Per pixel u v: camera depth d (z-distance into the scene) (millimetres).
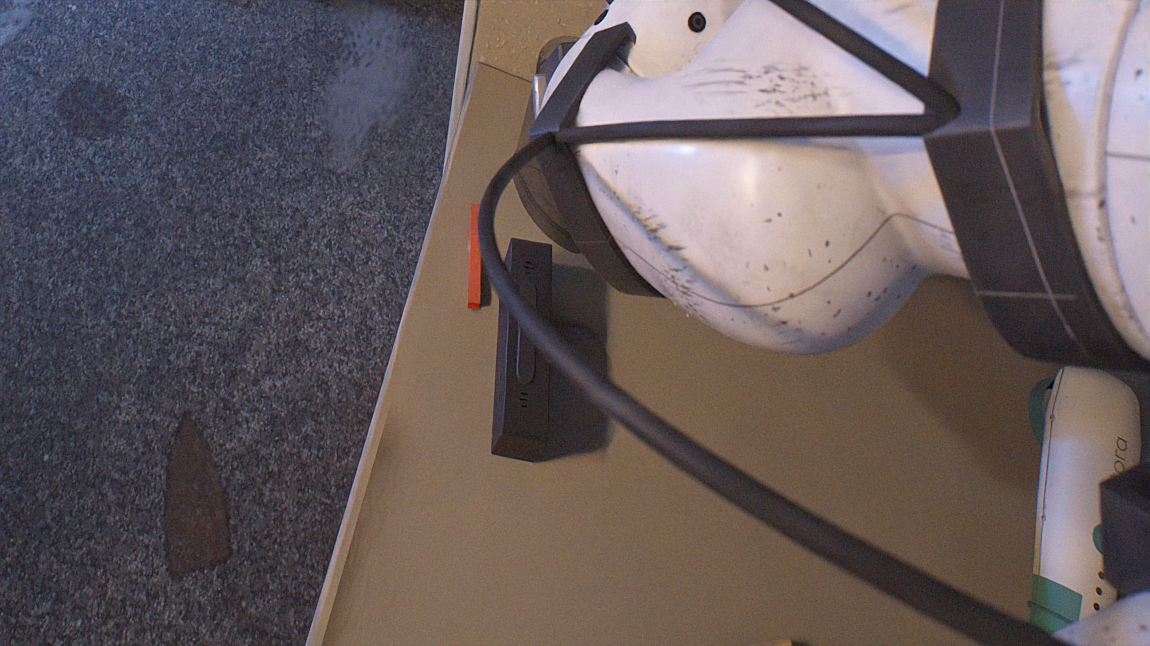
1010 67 144
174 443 1378
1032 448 549
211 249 1573
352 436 1388
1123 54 129
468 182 667
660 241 225
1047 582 457
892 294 191
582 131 256
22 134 1708
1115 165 128
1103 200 131
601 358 589
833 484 539
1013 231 143
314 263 1560
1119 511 128
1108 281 133
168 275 1543
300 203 1628
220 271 1549
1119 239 129
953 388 573
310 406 1415
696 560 516
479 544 522
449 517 531
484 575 512
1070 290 138
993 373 578
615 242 275
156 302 1514
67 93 1766
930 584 93
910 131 155
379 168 1672
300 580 1266
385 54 1826
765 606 500
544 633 494
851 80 189
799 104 195
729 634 493
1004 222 144
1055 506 468
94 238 1582
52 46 1834
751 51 212
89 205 1621
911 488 537
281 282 1538
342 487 1343
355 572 513
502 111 704
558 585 509
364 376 1444
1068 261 137
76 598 1247
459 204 656
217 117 1736
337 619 499
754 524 527
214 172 1665
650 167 226
